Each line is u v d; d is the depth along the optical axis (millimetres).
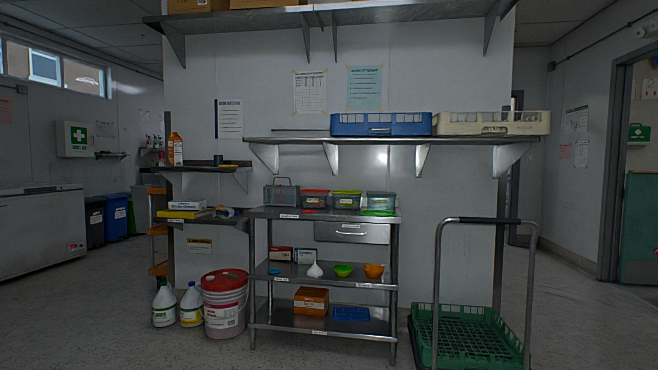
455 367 1481
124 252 3784
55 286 2775
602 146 3029
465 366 1474
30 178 3563
